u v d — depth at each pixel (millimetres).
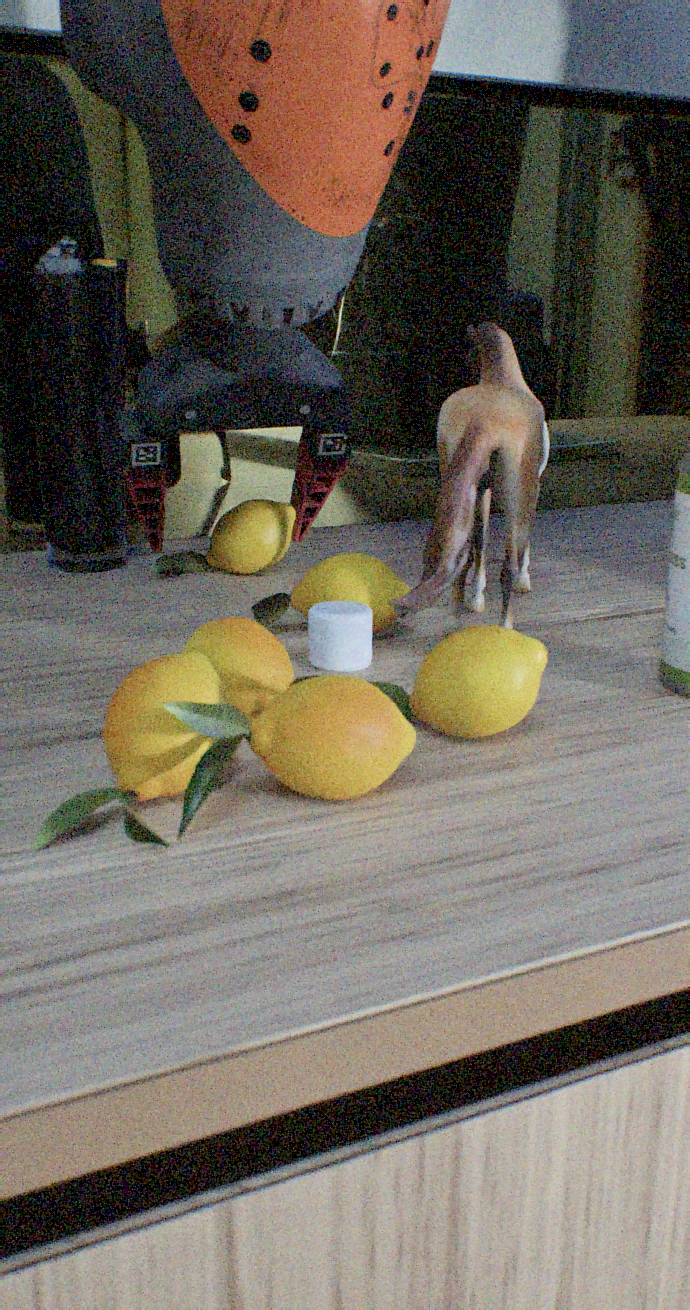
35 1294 292
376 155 538
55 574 762
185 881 376
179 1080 290
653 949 353
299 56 483
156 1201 339
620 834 413
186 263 581
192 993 317
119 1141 287
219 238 559
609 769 468
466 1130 344
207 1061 293
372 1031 313
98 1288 300
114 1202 339
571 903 366
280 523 751
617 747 491
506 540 580
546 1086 358
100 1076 283
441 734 502
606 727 513
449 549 542
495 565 806
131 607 688
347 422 715
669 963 358
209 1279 315
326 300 603
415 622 667
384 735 423
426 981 324
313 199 539
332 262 582
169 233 578
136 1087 285
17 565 784
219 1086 296
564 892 373
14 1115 272
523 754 482
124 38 510
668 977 359
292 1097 307
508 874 384
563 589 745
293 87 492
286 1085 305
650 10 873
